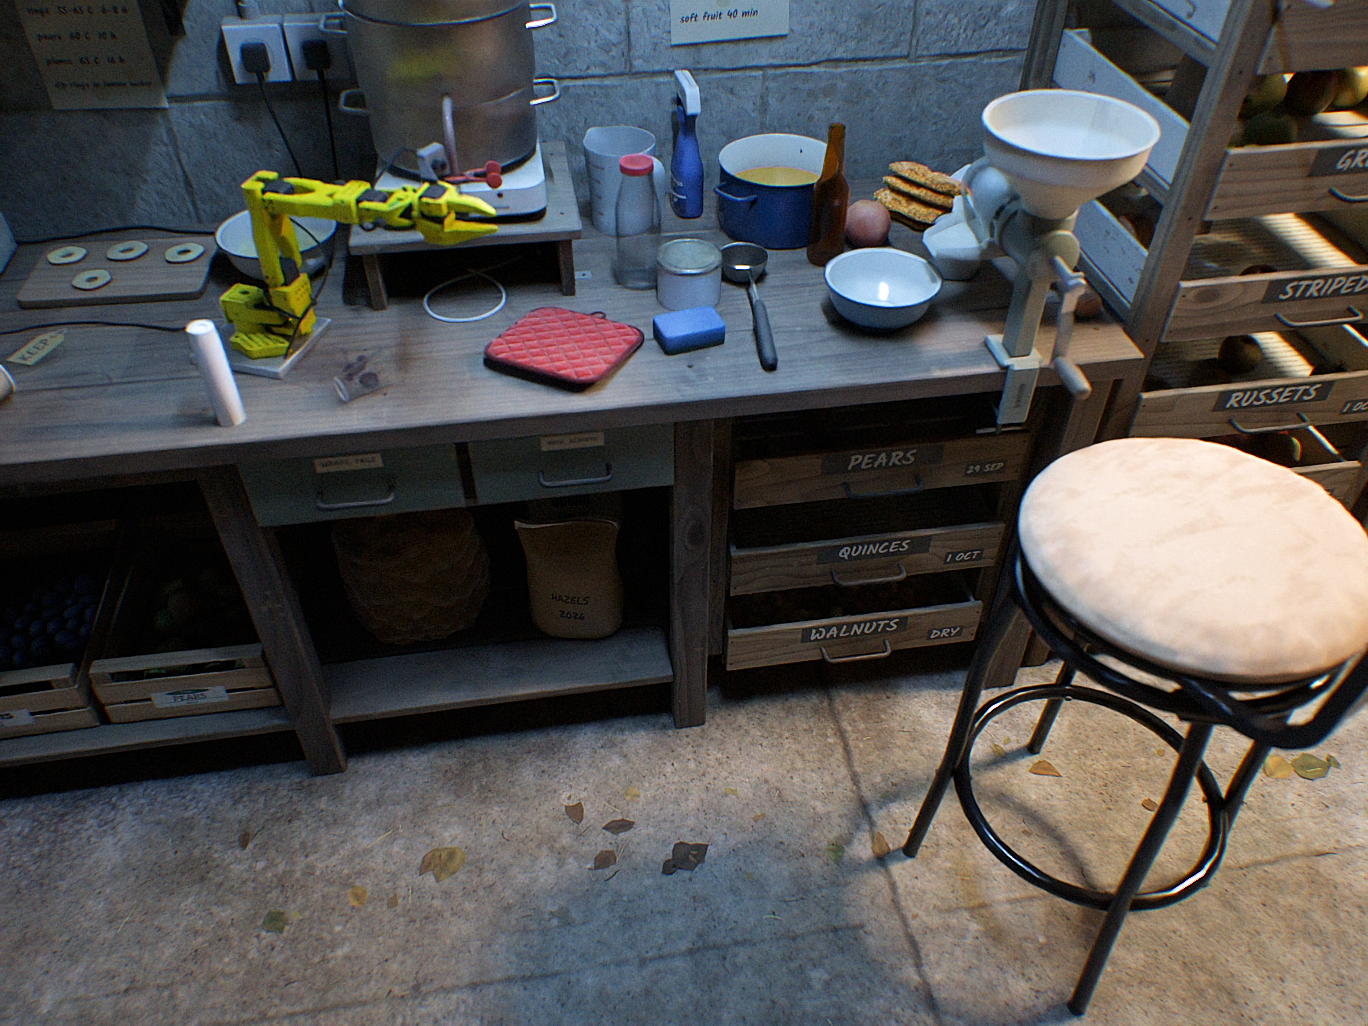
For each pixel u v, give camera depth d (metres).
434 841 1.885
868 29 1.858
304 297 1.515
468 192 1.574
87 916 1.785
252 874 1.839
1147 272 1.607
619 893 1.813
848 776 1.985
